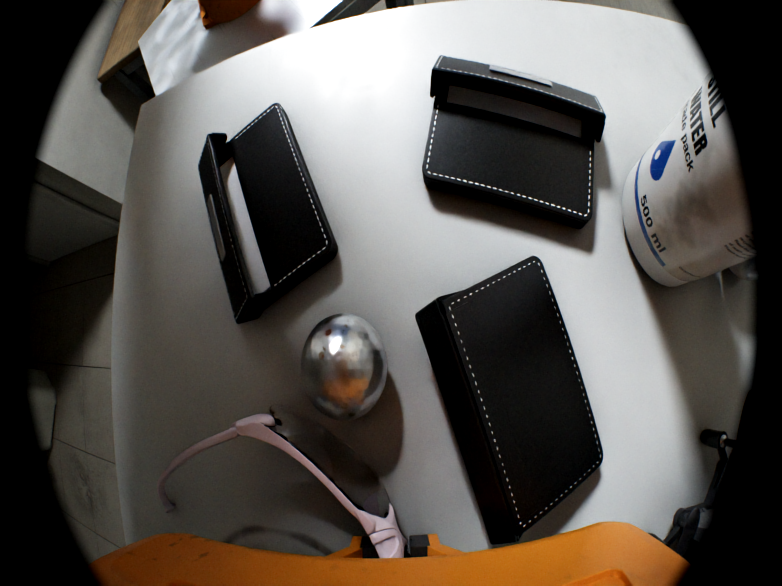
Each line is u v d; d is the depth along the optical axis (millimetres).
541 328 159
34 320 1312
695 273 126
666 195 120
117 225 1061
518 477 142
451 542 168
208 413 201
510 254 181
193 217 222
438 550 136
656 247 140
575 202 166
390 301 189
